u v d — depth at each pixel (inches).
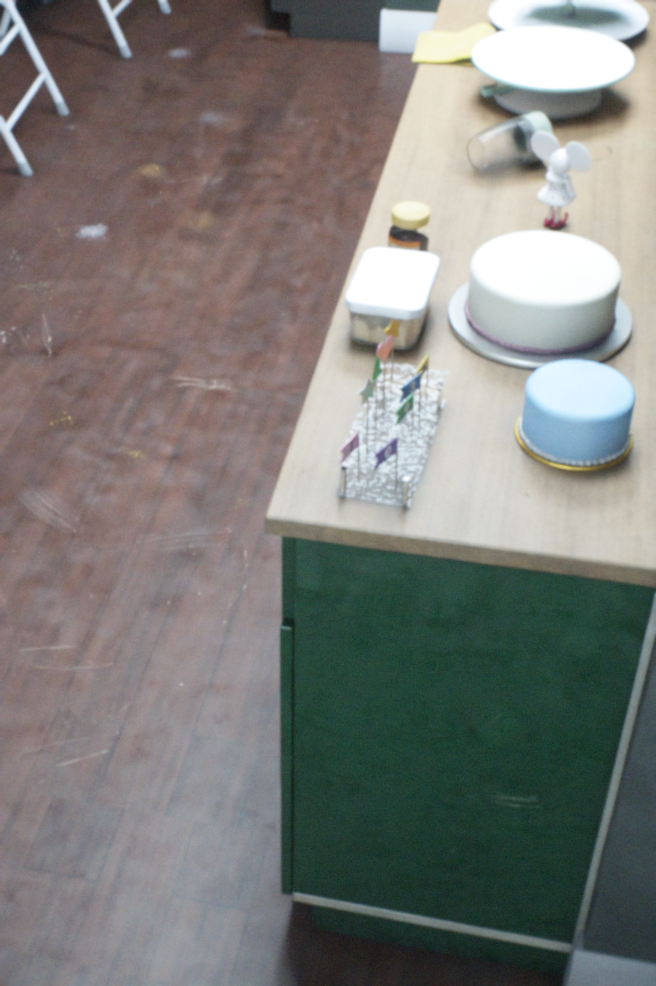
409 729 70.85
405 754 72.15
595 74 93.54
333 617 67.00
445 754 71.42
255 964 83.26
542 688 66.74
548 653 65.18
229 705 99.40
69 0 211.44
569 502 63.52
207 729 97.71
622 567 60.34
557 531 61.98
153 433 125.00
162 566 111.11
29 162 168.48
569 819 72.38
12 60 193.59
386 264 75.43
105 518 115.93
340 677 69.59
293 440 67.71
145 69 189.89
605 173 88.88
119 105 180.83
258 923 85.45
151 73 188.76
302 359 133.66
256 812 92.00
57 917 86.15
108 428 125.77
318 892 81.85
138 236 153.43
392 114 176.52
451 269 80.02
